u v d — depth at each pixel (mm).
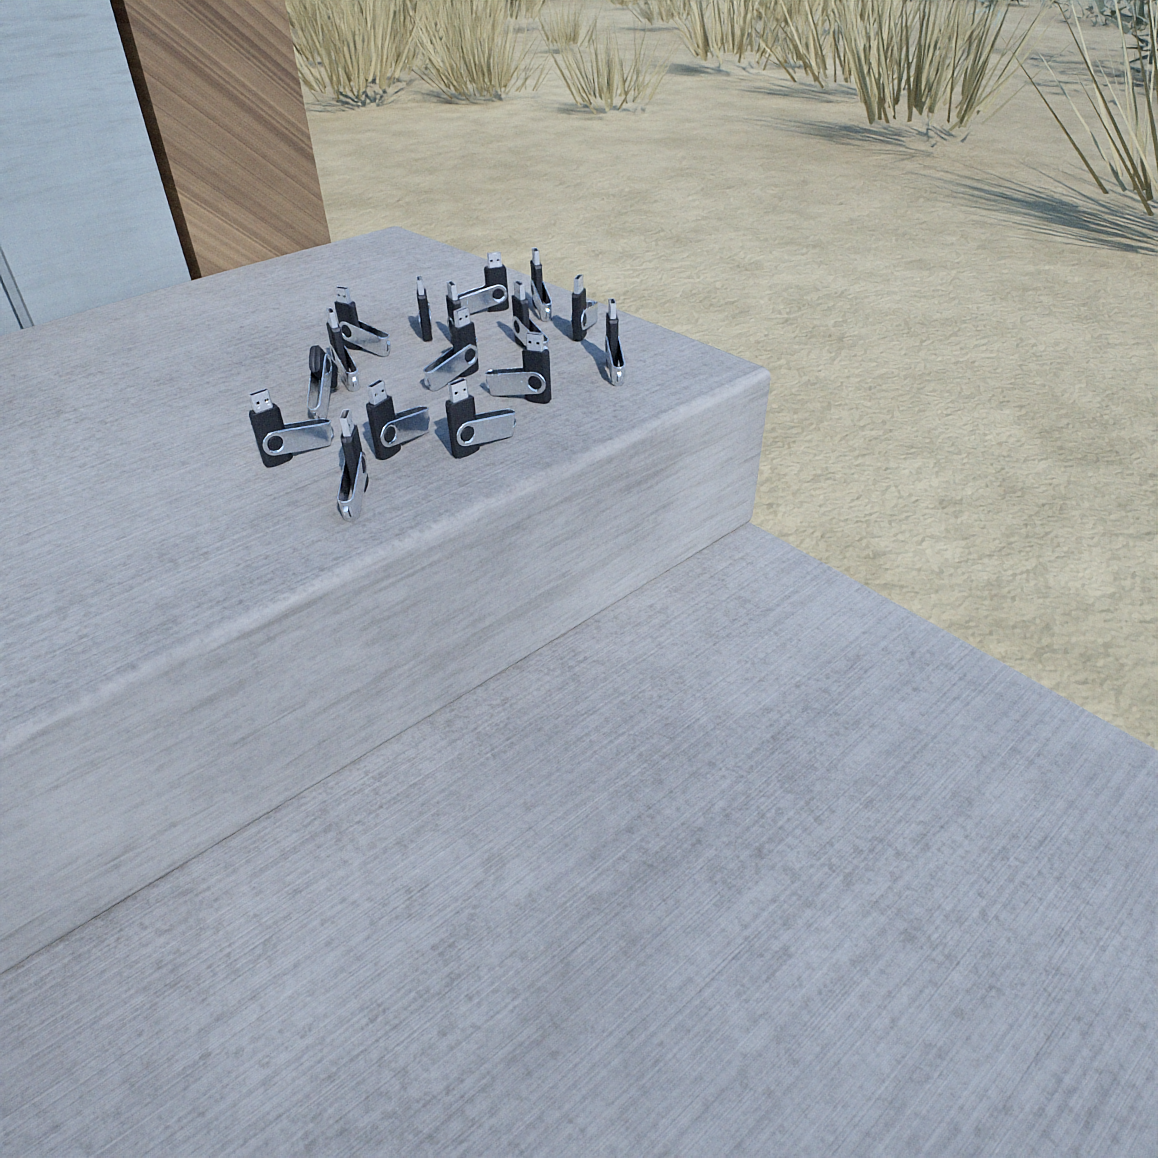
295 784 506
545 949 437
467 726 560
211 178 820
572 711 568
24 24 656
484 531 511
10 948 419
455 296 658
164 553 472
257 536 482
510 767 532
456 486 518
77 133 723
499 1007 413
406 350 684
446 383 625
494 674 589
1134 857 464
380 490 517
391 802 513
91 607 436
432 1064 392
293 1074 389
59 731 381
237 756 464
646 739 547
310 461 548
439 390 623
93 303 804
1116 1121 358
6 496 528
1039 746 531
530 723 561
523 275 819
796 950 432
